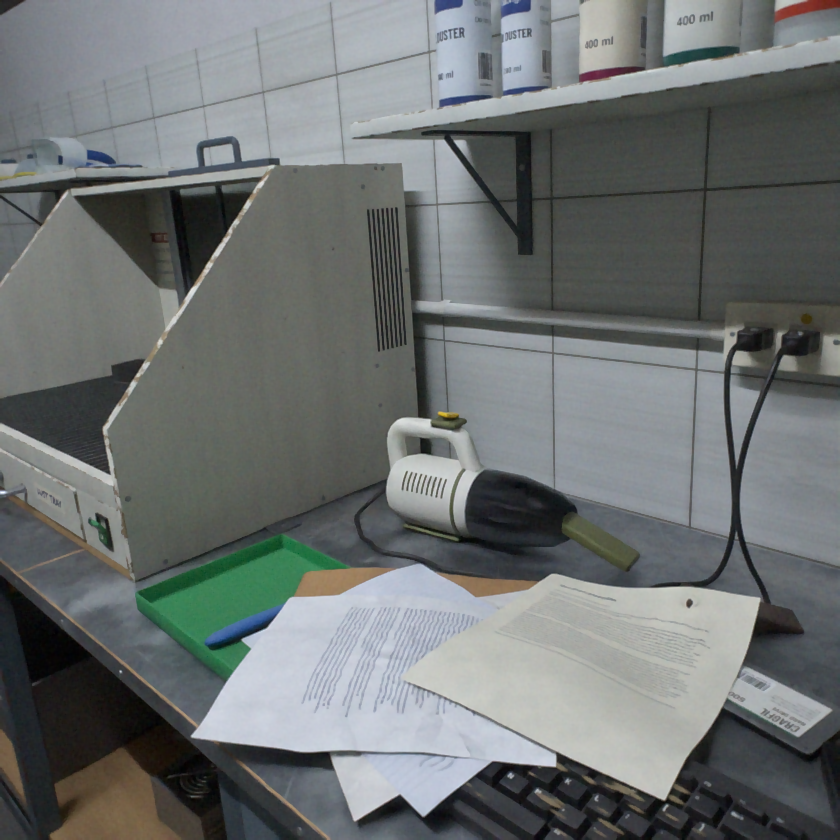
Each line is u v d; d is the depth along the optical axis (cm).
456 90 89.2
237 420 95.0
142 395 85.6
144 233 146.8
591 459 101.5
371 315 108.1
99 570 92.3
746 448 72.4
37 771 132.1
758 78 58.5
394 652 65.6
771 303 78.1
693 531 92.6
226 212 123.6
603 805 49.8
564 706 57.7
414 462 95.7
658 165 85.3
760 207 78.9
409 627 69.8
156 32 150.9
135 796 142.6
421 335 118.7
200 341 89.6
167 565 91.2
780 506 85.0
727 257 82.4
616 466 99.0
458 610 73.2
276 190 93.8
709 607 71.0
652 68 83.3
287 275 96.9
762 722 58.9
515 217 100.7
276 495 101.1
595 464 101.3
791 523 84.7
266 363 96.7
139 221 145.8
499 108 73.8
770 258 79.4
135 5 153.8
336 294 103.0
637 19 74.6
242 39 132.0
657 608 73.1
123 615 81.6
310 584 80.9
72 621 81.1
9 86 207.8
